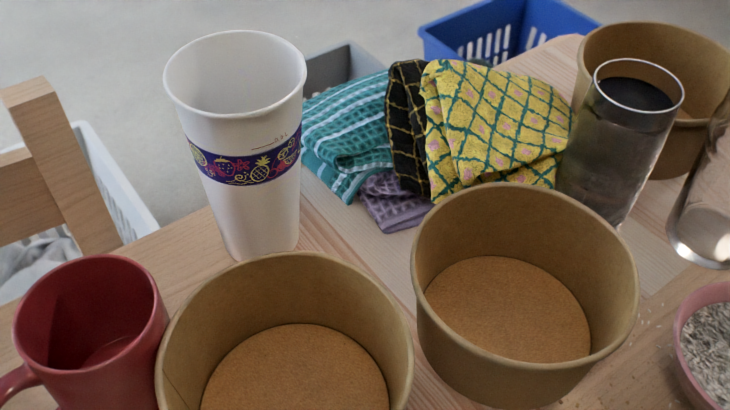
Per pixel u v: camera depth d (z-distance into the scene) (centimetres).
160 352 37.1
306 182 57.3
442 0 219.3
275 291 44.3
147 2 214.2
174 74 41.5
